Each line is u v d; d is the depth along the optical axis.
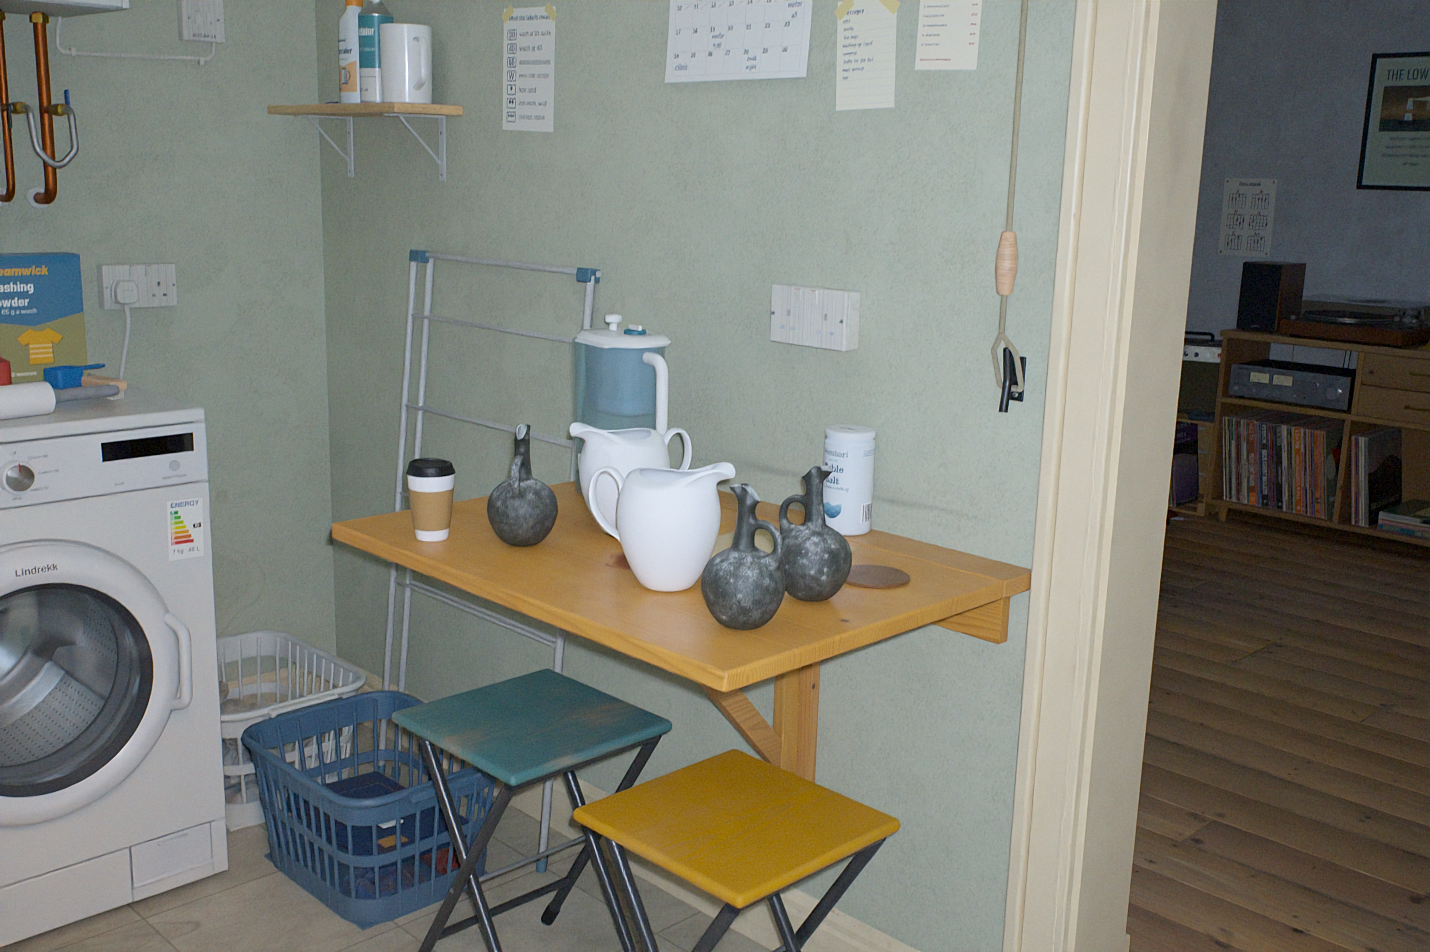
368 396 3.021
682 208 2.254
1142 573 1.852
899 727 2.072
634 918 1.784
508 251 2.598
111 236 2.753
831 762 2.180
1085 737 1.840
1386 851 2.718
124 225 2.767
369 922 2.359
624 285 2.379
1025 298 1.822
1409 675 3.696
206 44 2.820
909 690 2.049
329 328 3.101
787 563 1.668
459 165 2.673
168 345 2.871
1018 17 1.775
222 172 2.888
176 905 2.405
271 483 3.086
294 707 2.653
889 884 2.127
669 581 1.703
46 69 2.543
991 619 1.900
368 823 2.291
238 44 2.866
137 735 2.289
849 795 2.162
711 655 1.505
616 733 2.041
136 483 2.256
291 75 2.957
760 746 2.129
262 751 2.444
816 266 2.069
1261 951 2.355
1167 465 1.850
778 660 1.511
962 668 1.974
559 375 2.538
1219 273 5.588
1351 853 2.706
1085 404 1.760
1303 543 5.015
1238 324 5.188
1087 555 1.786
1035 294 1.810
